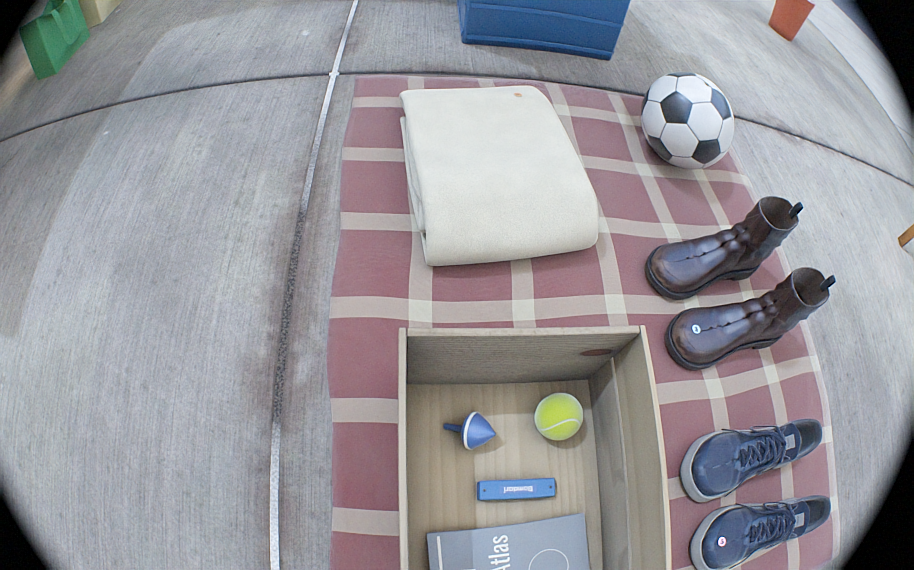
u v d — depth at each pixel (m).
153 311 0.667
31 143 0.875
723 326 0.650
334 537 0.521
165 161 0.833
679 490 0.573
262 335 0.666
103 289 0.676
